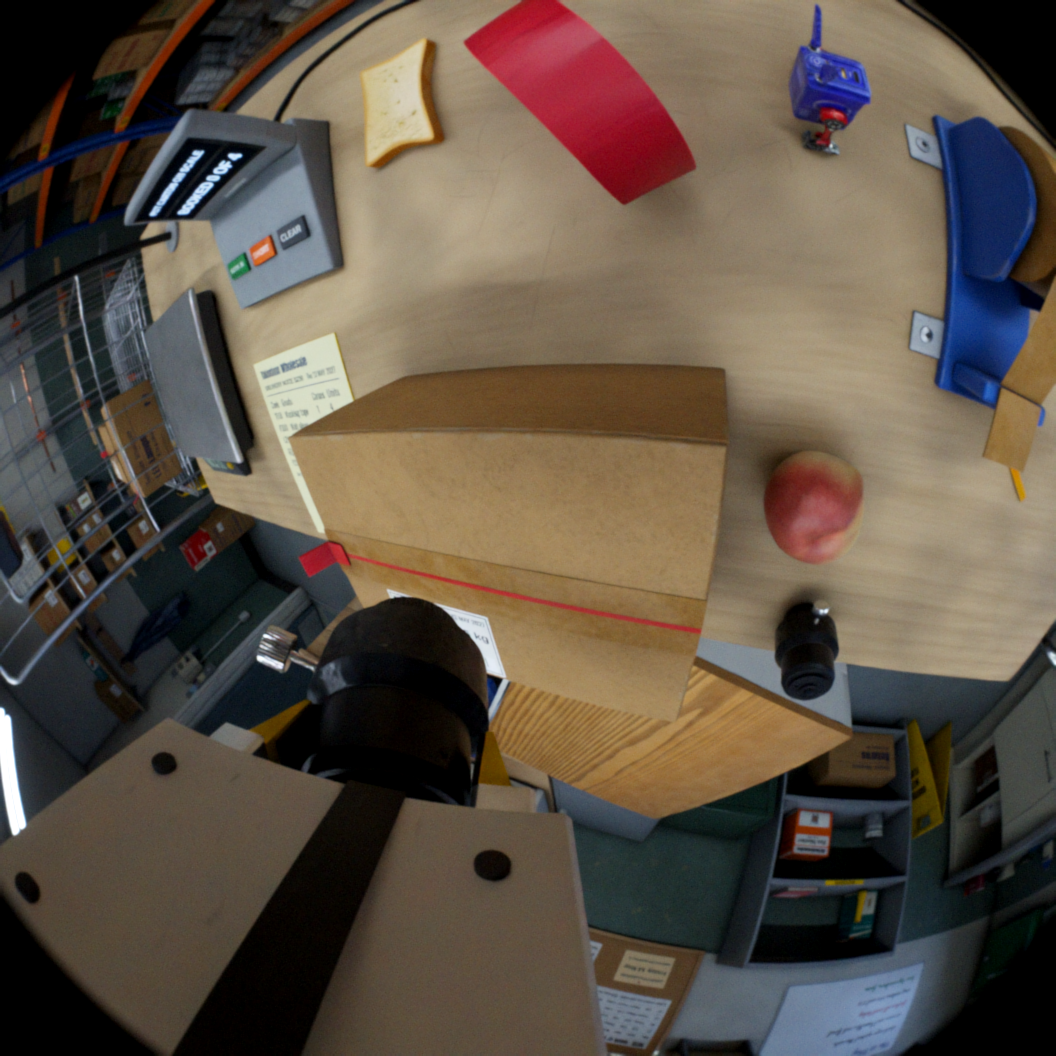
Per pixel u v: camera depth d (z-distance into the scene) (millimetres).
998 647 230
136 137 487
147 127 481
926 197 107
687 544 184
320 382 427
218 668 2346
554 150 206
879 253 156
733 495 311
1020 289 87
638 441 166
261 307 399
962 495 204
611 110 102
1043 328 62
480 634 302
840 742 518
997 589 212
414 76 173
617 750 802
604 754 838
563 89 95
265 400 494
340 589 2719
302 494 583
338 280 338
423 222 275
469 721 119
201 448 584
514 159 219
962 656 264
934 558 243
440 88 188
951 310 139
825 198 154
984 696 995
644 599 214
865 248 160
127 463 659
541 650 282
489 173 232
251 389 500
